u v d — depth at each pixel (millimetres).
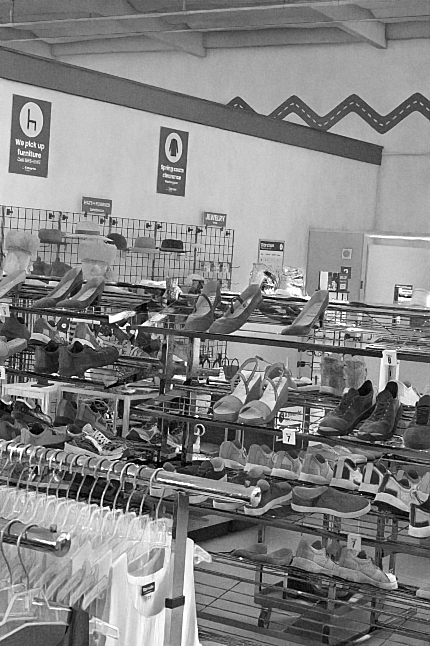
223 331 3775
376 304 3828
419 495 3858
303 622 5972
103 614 2051
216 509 3754
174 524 2123
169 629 2129
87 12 14509
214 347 11159
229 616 5992
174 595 2133
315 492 3807
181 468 4000
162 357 4284
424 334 4092
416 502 3683
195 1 13267
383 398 3604
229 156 11100
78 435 4244
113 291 4682
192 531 7457
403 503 3637
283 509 8398
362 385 3720
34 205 8955
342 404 3647
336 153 12762
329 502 3729
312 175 12431
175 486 2123
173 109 10260
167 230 10386
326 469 4151
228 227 11187
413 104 13459
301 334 3655
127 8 13575
